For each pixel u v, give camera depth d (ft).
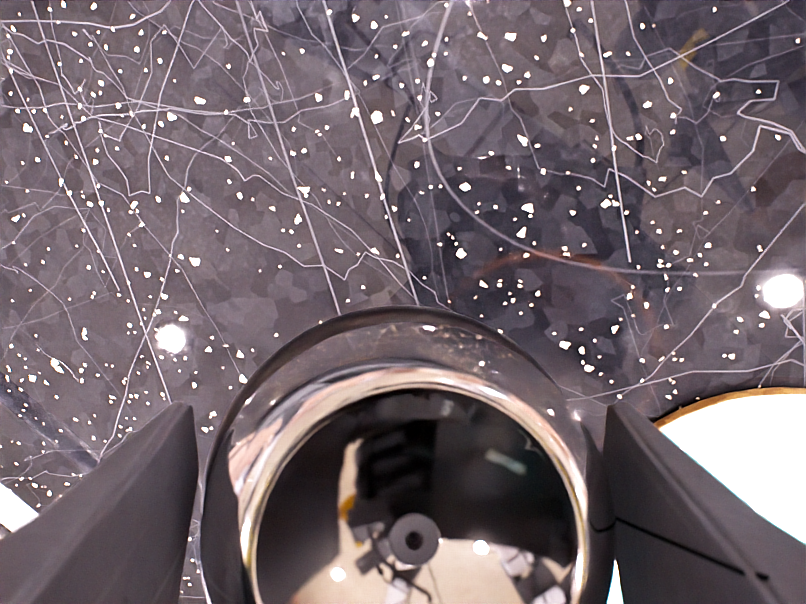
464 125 0.503
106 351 0.639
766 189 0.478
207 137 0.545
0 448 0.709
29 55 0.550
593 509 0.235
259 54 0.514
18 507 5.369
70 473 0.702
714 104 0.466
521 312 0.546
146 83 0.539
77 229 0.599
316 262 0.565
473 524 0.247
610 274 0.521
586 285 0.528
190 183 0.562
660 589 0.246
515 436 0.237
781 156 0.469
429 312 0.322
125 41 0.531
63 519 0.213
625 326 0.533
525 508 0.242
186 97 0.537
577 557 0.232
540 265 0.529
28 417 0.687
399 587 0.244
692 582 0.222
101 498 0.225
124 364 0.640
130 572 0.238
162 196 0.571
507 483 0.243
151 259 0.595
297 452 0.230
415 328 0.262
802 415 0.512
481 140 0.504
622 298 0.526
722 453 0.536
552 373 0.559
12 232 0.613
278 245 0.566
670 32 0.456
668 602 0.240
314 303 0.579
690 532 0.223
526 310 0.544
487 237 0.529
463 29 0.480
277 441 0.229
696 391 0.540
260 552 0.226
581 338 0.543
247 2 0.502
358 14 0.490
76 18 0.532
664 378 0.542
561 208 0.511
